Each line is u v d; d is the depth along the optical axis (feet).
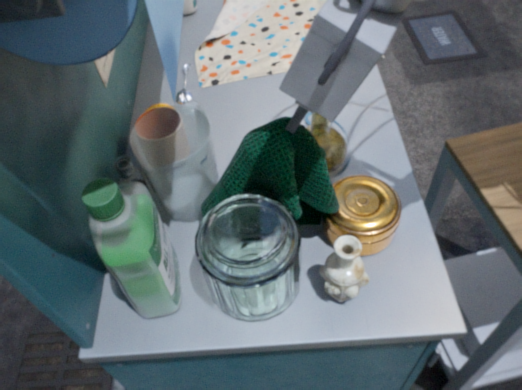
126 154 2.713
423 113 6.904
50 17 1.184
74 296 1.869
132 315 2.083
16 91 1.564
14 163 1.513
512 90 6.998
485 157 3.198
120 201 1.499
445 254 5.450
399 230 2.203
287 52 3.138
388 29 1.192
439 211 3.873
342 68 1.229
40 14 1.102
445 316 1.928
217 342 1.965
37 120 1.691
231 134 2.721
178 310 2.074
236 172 1.966
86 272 2.006
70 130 1.969
